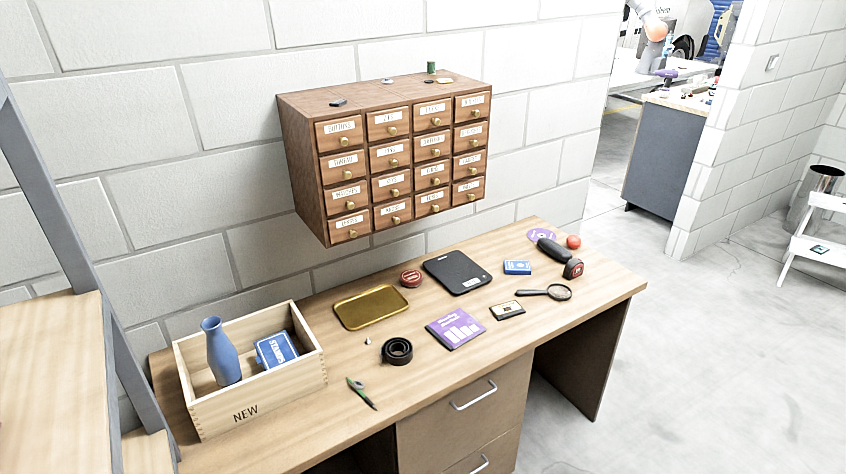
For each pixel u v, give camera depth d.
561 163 1.975
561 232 1.899
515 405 1.533
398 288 1.596
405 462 1.324
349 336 1.400
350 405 1.189
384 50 1.324
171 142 1.137
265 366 1.207
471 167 1.366
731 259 3.115
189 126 1.142
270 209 1.356
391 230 1.637
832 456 1.913
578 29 1.687
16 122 0.642
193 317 1.377
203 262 1.318
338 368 1.294
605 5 1.704
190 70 1.090
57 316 0.740
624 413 2.097
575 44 1.712
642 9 4.200
